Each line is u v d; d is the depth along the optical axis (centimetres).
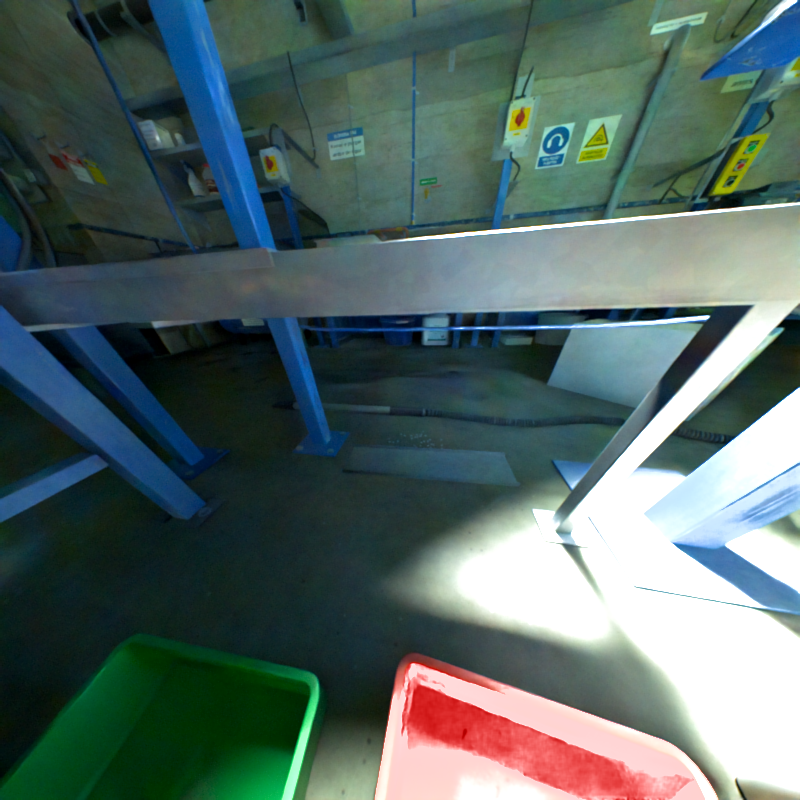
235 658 21.5
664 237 13.1
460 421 74.3
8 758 21.8
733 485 29.4
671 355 66.1
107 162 147.3
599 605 30.3
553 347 158.7
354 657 26.9
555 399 85.8
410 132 144.5
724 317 18.3
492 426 70.8
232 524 43.5
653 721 22.1
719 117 121.1
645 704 23.0
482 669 25.6
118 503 49.3
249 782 20.1
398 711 18.4
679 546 35.9
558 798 18.9
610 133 130.5
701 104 119.8
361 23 123.9
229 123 29.2
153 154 156.1
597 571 33.9
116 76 148.2
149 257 172.1
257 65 131.5
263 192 157.6
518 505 44.7
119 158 152.5
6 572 37.3
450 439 65.5
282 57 128.1
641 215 147.7
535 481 50.0
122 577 35.9
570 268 14.8
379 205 169.1
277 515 44.9
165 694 24.8
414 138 143.2
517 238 14.3
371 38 118.9
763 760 20.1
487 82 127.9
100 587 34.7
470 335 213.9
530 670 25.4
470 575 34.1
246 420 81.0
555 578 33.3
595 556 35.7
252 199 33.5
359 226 174.2
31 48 118.0
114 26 129.4
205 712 23.6
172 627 30.1
